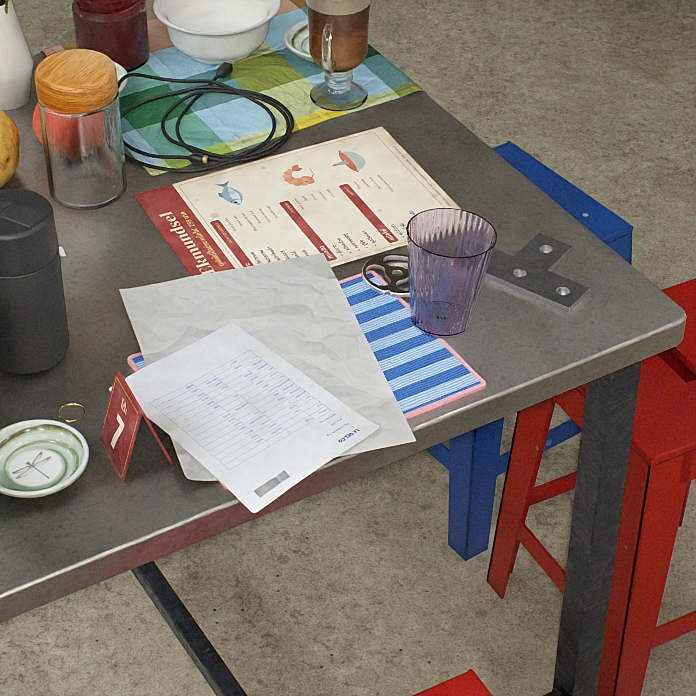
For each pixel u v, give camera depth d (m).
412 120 1.995
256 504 1.520
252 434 1.581
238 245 1.809
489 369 1.658
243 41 2.058
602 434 1.810
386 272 1.760
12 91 1.997
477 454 2.395
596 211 2.379
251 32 2.056
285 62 2.092
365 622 2.410
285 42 2.083
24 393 1.632
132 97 2.033
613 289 1.753
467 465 2.409
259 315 1.714
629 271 1.776
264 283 1.757
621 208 3.169
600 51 3.601
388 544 2.524
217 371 1.648
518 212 1.855
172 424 1.586
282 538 2.533
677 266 3.035
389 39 3.639
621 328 1.705
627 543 2.097
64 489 1.533
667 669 2.344
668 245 3.082
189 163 1.926
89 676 2.336
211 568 2.488
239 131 1.976
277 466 1.549
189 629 2.172
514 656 2.362
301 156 1.935
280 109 2.004
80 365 1.663
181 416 1.597
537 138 3.348
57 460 1.549
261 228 1.833
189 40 2.054
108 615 2.420
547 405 2.187
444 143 1.958
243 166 1.920
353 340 1.685
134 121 1.993
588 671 2.054
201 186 1.891
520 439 2.273
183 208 1.860
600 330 1.702
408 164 1.922
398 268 1.767
